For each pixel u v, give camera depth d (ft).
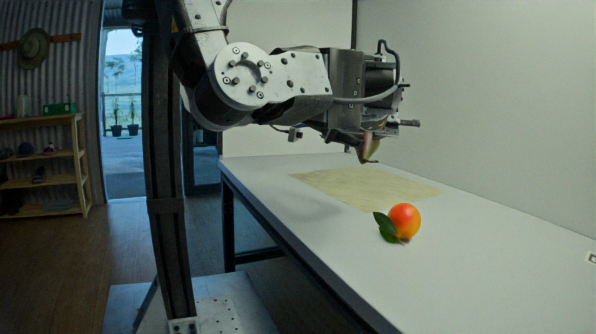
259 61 0.731
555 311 0.907
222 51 0.684
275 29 3.929
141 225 6.622
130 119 41.704
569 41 1.602
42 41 5.513
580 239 1.577
